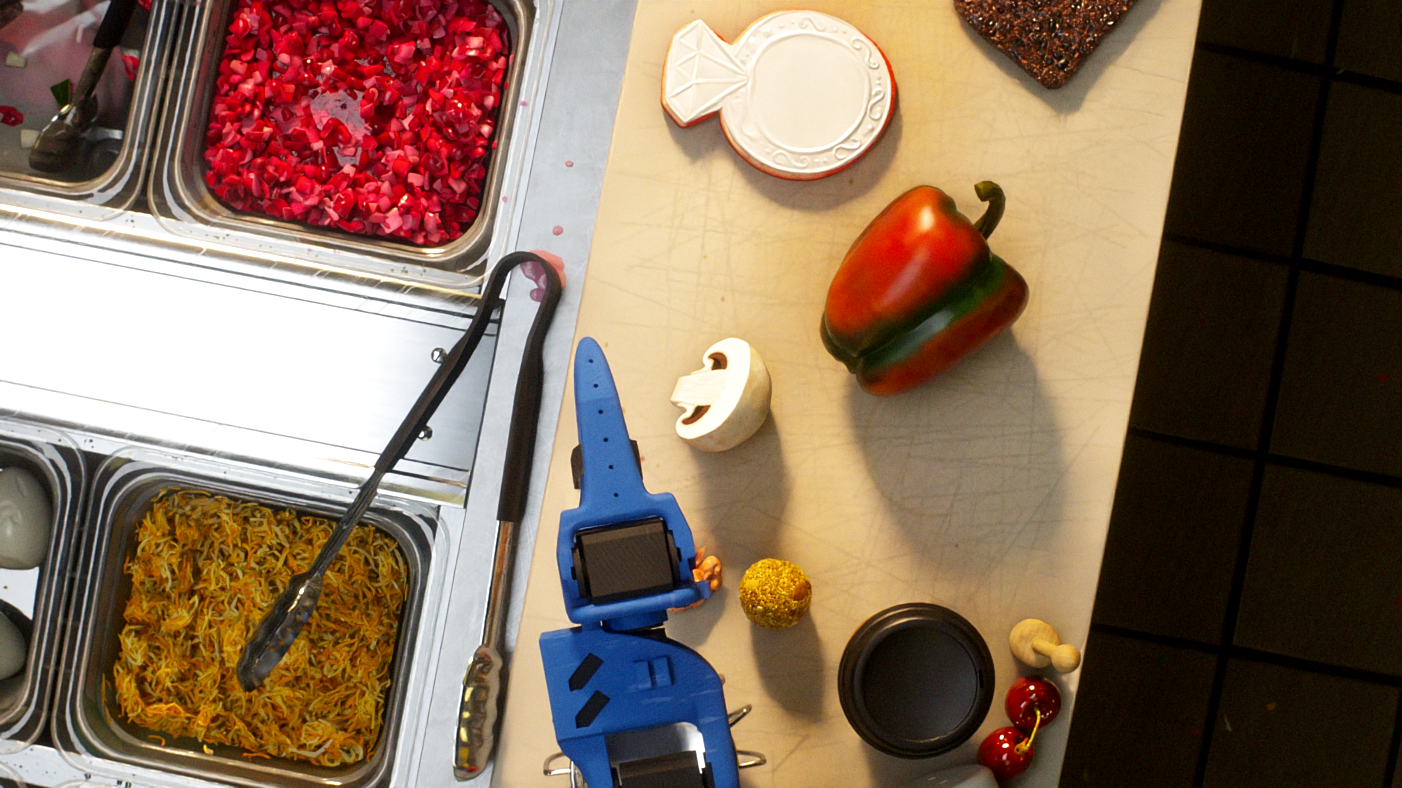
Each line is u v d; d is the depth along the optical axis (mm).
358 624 1354
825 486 1264
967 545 1265
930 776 1250
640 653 999
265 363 1274
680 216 1264
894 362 1209
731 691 1262
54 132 1373
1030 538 1266
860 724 1161
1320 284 2205
